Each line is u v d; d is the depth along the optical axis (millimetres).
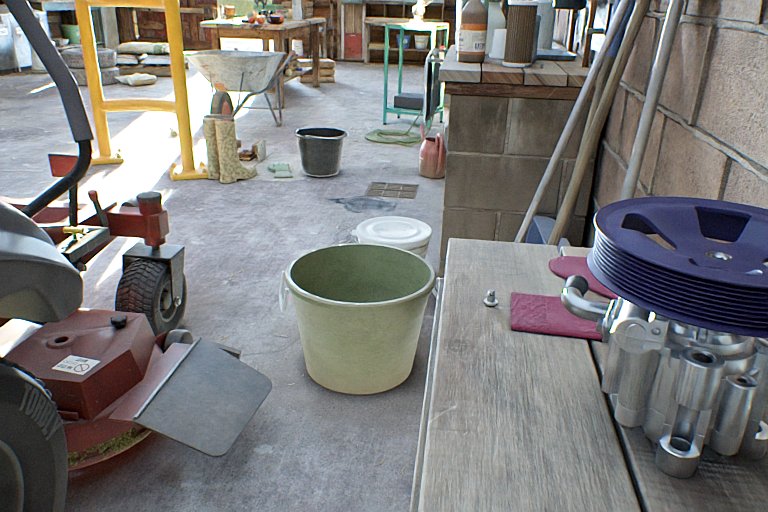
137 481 1521
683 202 442
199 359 1671
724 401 376
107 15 10211
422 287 1976
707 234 445
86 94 6653
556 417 441
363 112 6117
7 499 1141
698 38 1293
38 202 1273
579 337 545
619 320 378
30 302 1177
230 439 1446
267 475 1551
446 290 624
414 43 10127
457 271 667
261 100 6598
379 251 2087
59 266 1166
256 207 3418
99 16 9929
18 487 1139
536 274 665
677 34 1427
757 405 392
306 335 1849
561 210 1649
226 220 3217
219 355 1710
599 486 380
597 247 394
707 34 1245
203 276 2595
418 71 9307
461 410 446
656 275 343
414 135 5165
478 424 432
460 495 371
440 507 362
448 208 2226
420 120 5819
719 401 380
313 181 3903
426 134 4778
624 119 1850
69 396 1426
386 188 3833
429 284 1817
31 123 5248
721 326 326
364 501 1481
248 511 1443
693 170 1261
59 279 1175
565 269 672
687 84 1335
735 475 392
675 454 383
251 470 1565
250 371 1684
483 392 467
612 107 2010
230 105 4765
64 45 9310
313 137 4112
